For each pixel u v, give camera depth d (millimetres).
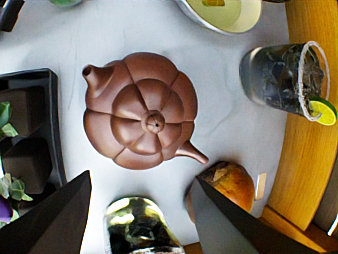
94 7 150
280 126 279
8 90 99
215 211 57
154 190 222
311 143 231
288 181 276
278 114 271
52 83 129
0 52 120
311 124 230
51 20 137
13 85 134
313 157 227
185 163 228
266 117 261
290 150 274
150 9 170
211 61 208
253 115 250
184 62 198
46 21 135
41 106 140
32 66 142
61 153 168
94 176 192
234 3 176
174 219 245
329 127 197
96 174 192
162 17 177
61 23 142
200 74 207
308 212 224
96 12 152
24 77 135
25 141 142
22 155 113
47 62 148
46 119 157
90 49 161
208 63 208
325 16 162
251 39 221
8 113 79
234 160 256
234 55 217
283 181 287
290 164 274
